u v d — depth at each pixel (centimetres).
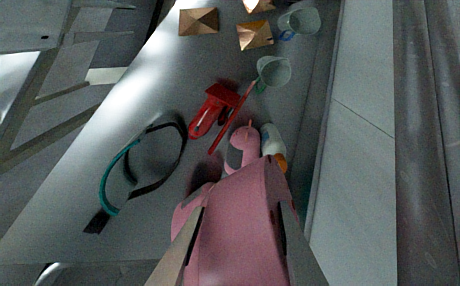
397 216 9.2
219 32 50.7
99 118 36.3
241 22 53.9
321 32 60.3
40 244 28.5
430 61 11.1
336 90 43.2
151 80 41.5
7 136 33.7
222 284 10.0
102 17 113.7
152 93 40.6
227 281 10.1
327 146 37.9
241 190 13.7
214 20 49.0
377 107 31.5
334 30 53.2
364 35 42.9
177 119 40.0
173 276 8.7
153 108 39.5
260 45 50.3
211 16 48.8
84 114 52.9
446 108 9.3
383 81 32.8
